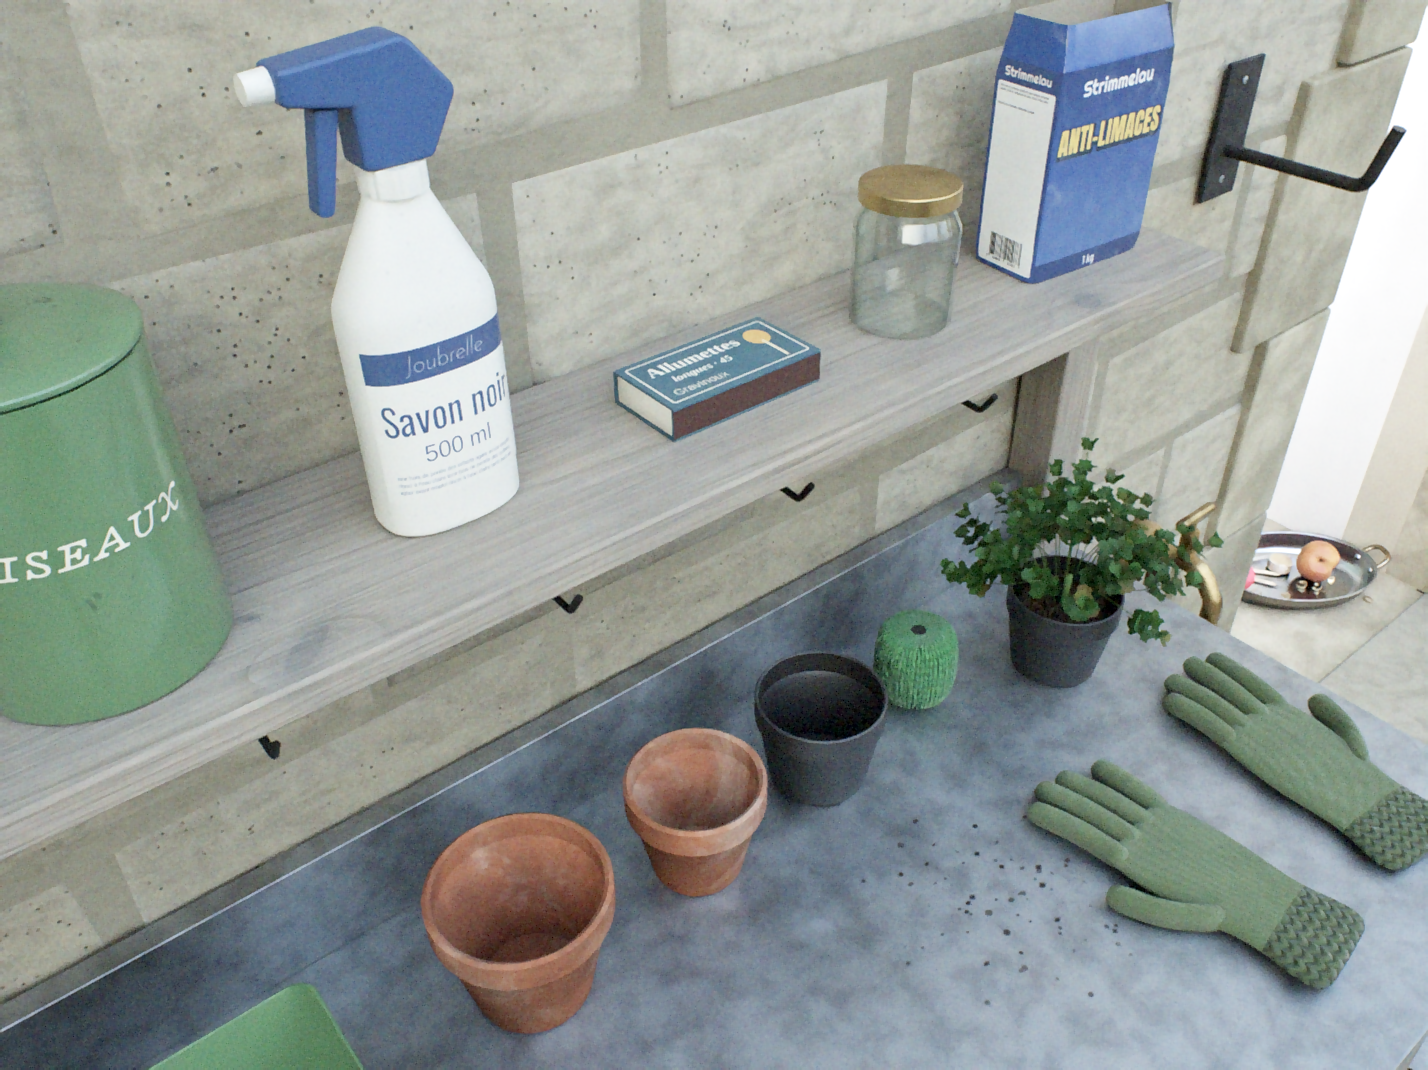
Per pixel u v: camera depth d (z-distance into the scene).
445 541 0.663
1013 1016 0.855
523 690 0.946
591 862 0.858
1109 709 1.102
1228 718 1.065
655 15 0.745
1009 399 1.209
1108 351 1.291
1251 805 1.009
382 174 0.564
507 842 0.874
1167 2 0.874
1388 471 2.602
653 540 0.684
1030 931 0.912
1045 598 1.117
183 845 0.803
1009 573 1.039
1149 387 1.386
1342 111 1.345
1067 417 1.185
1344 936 0.887
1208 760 1.050
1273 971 0.882
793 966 0.890
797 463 0.736
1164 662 1.153
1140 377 1.361
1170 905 0.900
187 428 0.674
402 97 0.552
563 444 0.743
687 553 1.000
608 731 0.995
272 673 0.578
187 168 0.611
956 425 1.169
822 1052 0.835
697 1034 0.846
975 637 1.185
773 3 0.795
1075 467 1.166
